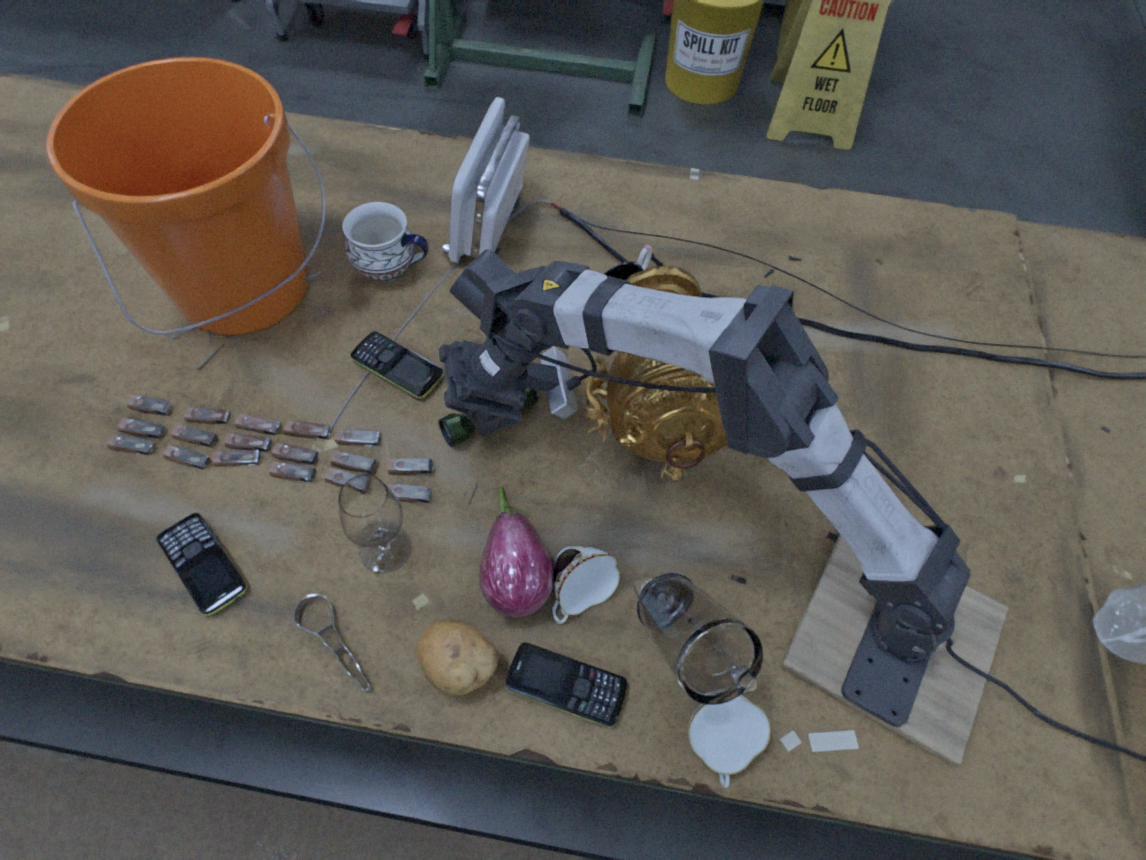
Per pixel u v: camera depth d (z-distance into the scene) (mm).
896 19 3132
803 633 857
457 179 1019
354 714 813
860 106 2584
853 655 846
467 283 826
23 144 1270
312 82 2803
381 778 1587
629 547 922
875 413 1035
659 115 2760
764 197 1254
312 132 1307
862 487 698
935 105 2838
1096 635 882
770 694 836
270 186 912
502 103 1110
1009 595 904
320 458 974
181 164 1043
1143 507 985
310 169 1258
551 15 3075
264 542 912
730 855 1531
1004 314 1135
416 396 1014
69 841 1507
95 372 1034
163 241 886
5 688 1659
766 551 925
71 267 1131
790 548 928
